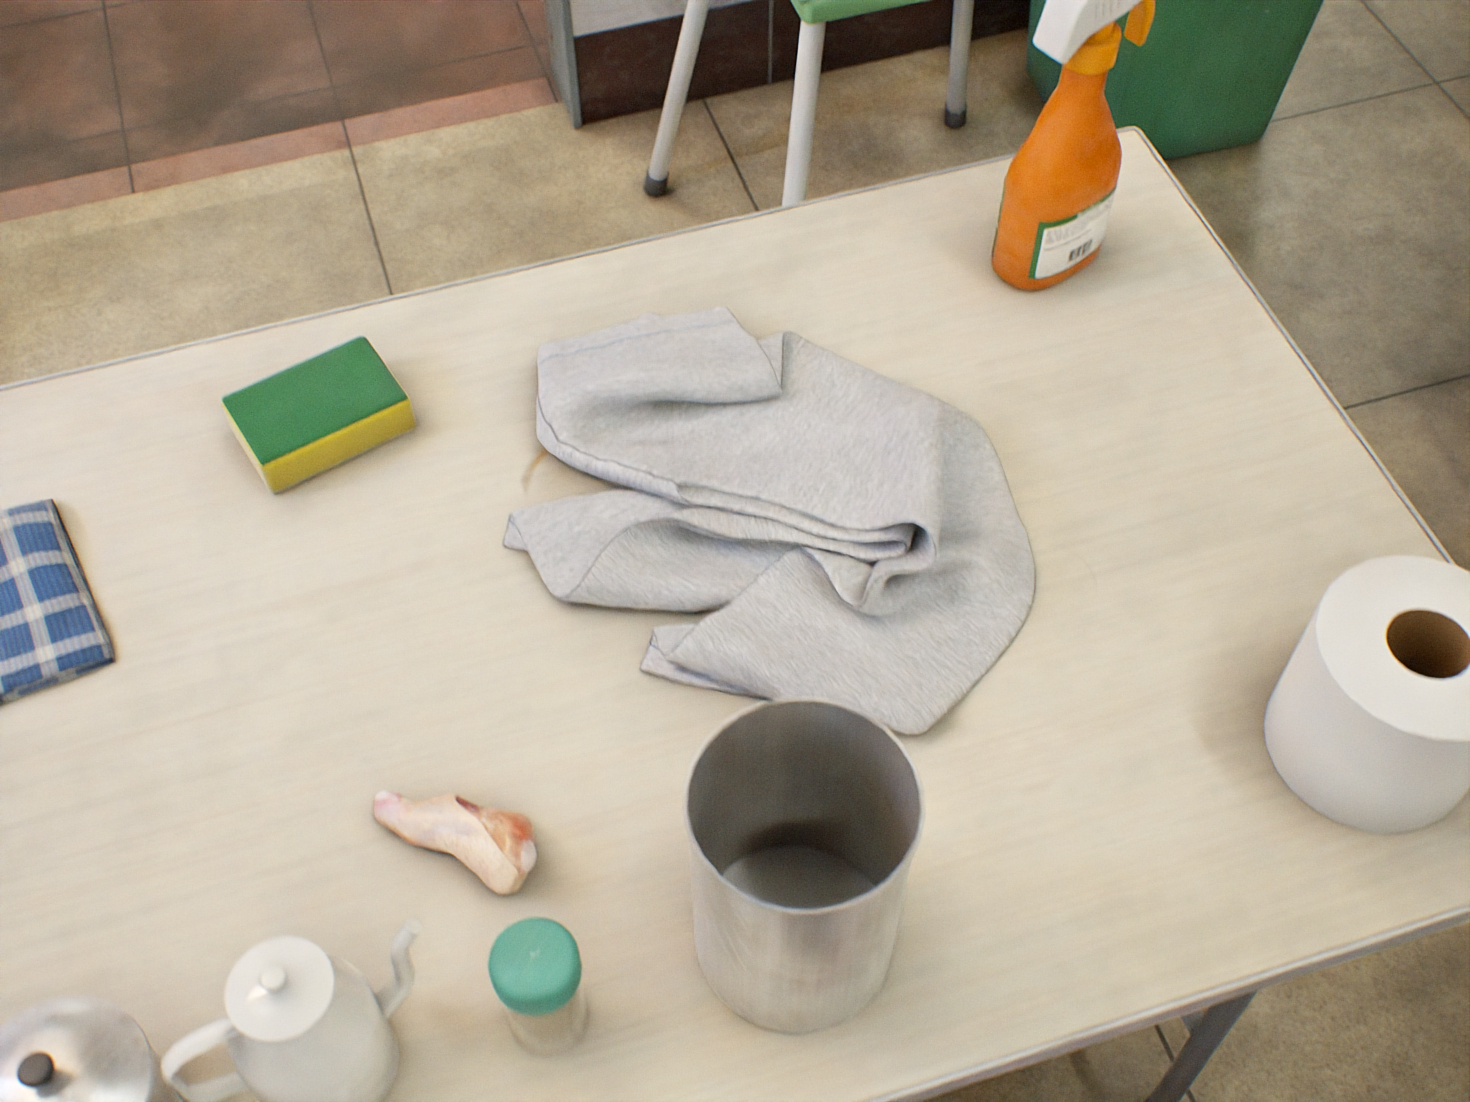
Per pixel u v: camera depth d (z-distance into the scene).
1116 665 0.906
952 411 0.981
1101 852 0.840
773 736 0.745
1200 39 2.042
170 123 2.303
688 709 0.894
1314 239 2.124
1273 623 0.920
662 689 0.902
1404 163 2.206
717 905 0.704
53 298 2.104
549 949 0.731
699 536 0.950
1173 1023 1.517
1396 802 0.815
